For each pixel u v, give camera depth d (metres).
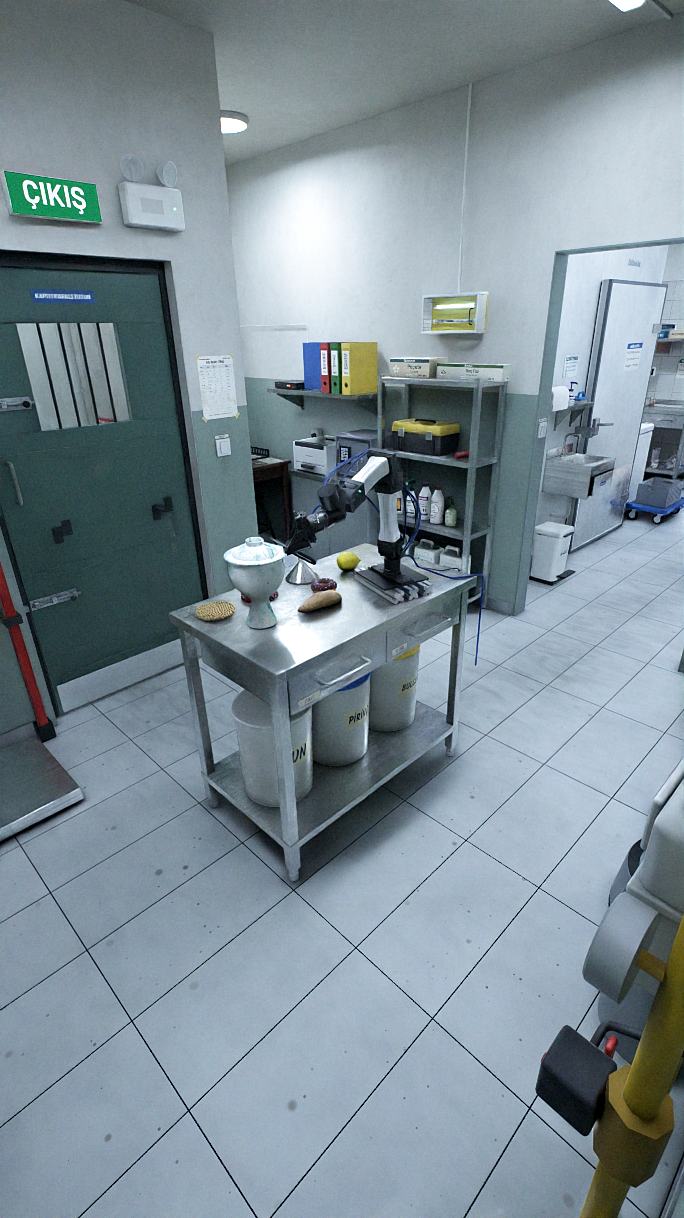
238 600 2.115
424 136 3.321
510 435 3.540
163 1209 1.301
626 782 2.490
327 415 4.578
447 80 3.015
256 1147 1.397
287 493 5.130
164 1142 1.409
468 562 3.716
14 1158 1.387
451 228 3.383
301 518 1.704
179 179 2.569
